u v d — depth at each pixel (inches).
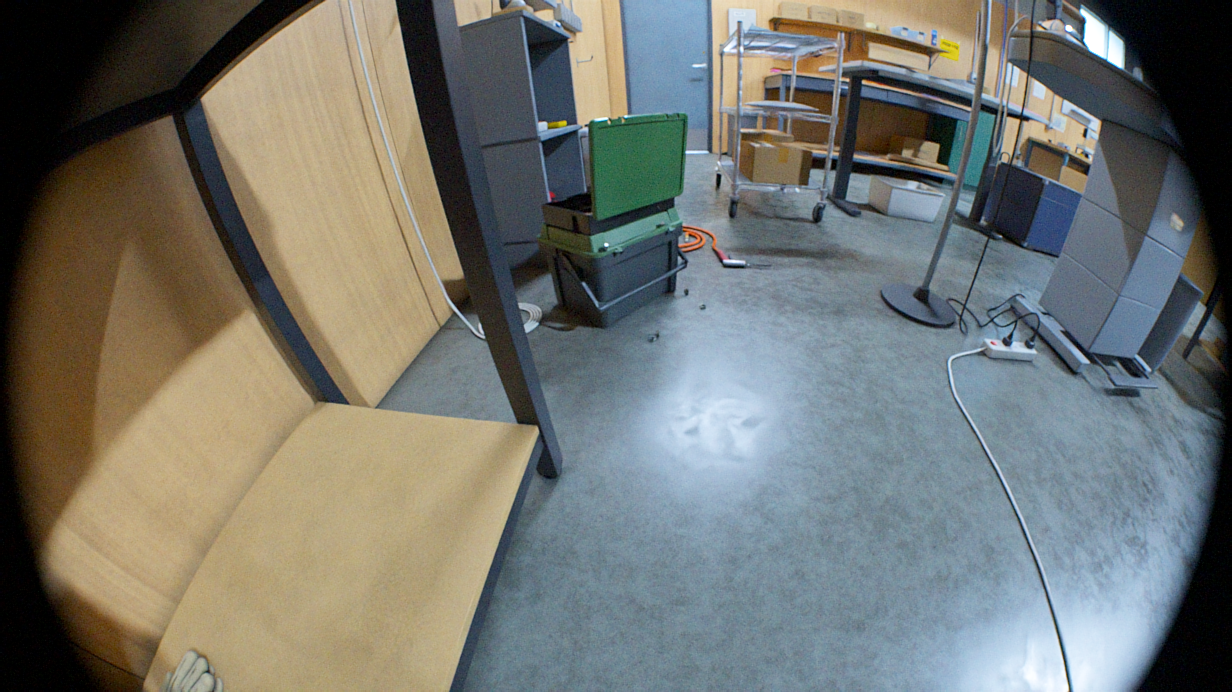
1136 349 22.57
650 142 30.53
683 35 114.06
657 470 25.60
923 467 22.66
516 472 18.88
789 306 41.23
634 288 40.61
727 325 38.92
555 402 31.78
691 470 25.34
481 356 38.03
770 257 52.52
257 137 16.63
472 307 46.94
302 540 15.47
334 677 10.31
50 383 5.32
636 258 38.46
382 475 19.00
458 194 12.69
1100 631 8.48
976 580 15.39
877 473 23.05
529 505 24.08
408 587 13.96
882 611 15.87
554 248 37.60
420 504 17.48
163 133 9.67
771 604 17.59
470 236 13.87
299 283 23.23
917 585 16.43
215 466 16.33
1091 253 23.94
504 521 17.08
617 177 30.34
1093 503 15.47
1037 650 10.36
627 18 112.05
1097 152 18.57
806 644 15.51
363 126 26.49
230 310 17.50
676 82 128.00
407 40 8.75
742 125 122.93
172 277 12.91
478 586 14.24
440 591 13.89
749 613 17.40
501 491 17.99
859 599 16.76
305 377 22.91
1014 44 15.12
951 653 12.72
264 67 14.88
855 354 33.54
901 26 88.13
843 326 37.41
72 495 6.04
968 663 11.88
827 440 25.97
